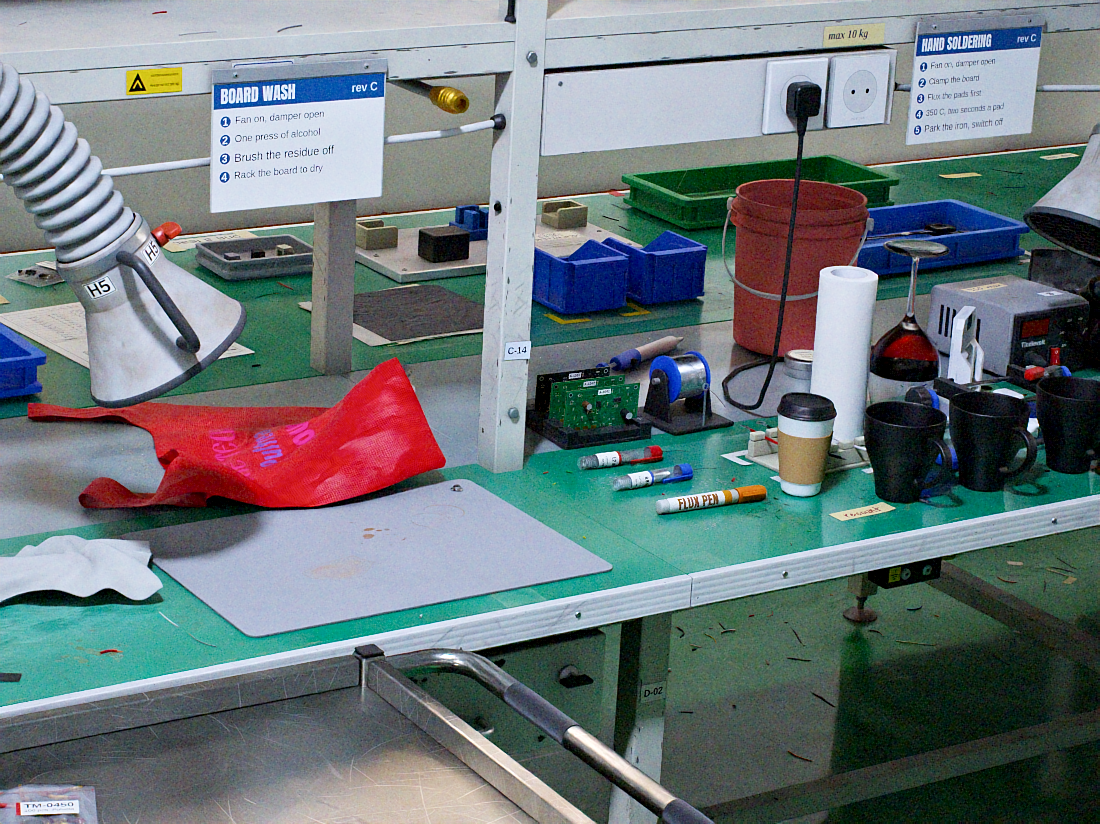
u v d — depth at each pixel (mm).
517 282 3035
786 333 3555
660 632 2895
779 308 3239
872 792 3874
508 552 2856
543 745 2856
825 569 2923
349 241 3374
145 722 2414
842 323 3209
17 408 3224
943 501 3086
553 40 2972
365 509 2955
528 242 3028
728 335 3671
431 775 2353
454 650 2563
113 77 2703
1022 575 5113
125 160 5815
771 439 3176
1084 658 4374
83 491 2918
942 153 7066
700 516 2998
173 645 2588
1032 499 3108
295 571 2774
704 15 3071
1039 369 3290
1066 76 7225
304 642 2611
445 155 6246
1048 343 3541
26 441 3118
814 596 4958
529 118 2981
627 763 2352
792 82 3152
